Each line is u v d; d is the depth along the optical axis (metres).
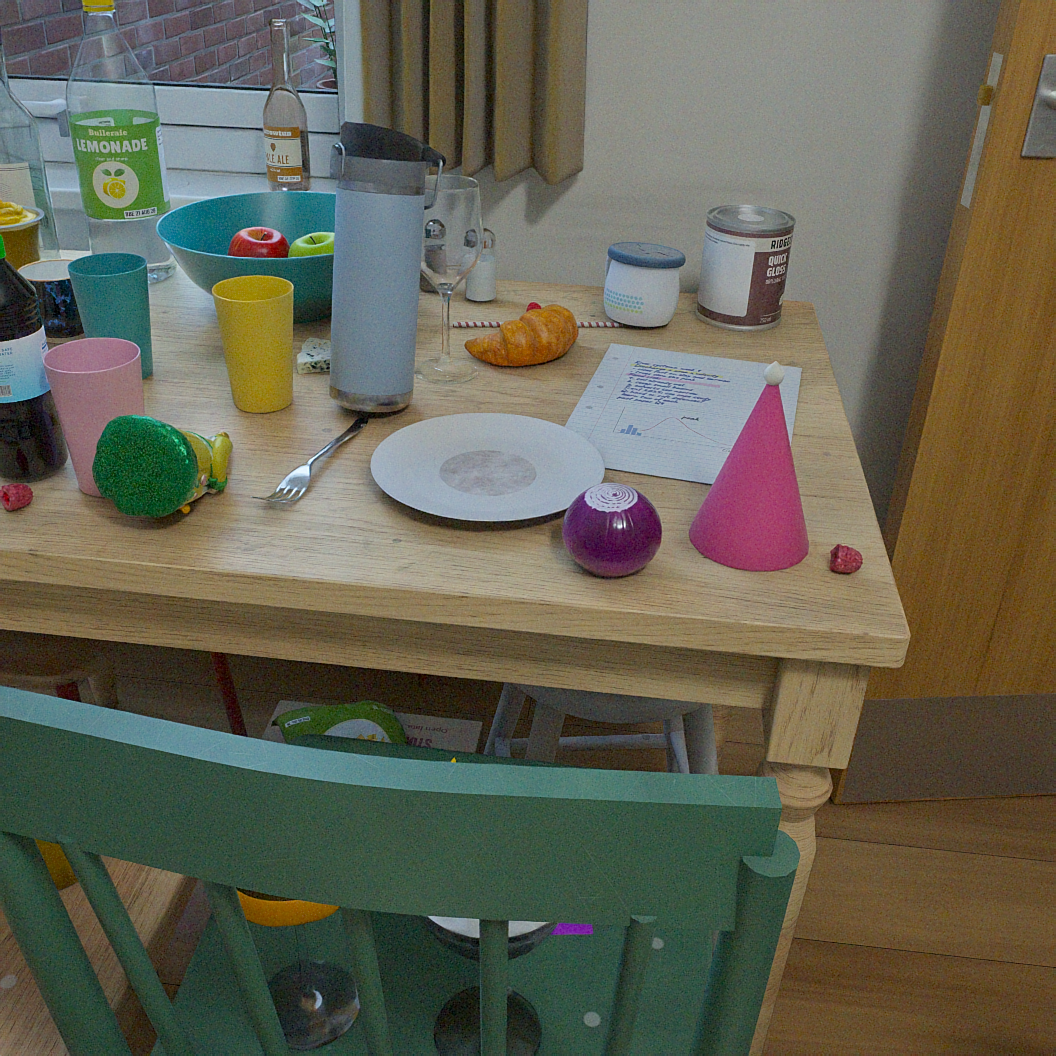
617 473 0.980
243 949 0.563
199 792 0.481
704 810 0.458
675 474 0.979
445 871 0.482
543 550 0.866
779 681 0.842
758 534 0.842
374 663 0.905
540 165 1.419
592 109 1.443
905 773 1.655
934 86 1.378
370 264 0.991
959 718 1.607
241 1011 0.840
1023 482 1.410
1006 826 1.657
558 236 1.533
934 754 1.640
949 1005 1.387
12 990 0.847
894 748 1.626
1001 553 1.464
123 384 0.870
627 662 0.873
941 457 1.380
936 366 1.318
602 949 0.900
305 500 0.921
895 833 1.638
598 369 1.180
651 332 1.284
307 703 1.784
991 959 1.449
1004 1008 1.385
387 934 0.906
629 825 0.464
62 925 0.596
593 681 0.886
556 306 1.209
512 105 1.378
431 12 1.314
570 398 1.116
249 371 1.035
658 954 0.898
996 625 1.526
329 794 0.465
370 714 1.684
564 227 1.526
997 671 1.569
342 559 0.845
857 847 1.612
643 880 0.480
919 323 1.531
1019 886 1.557
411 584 0.819
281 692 1.872
